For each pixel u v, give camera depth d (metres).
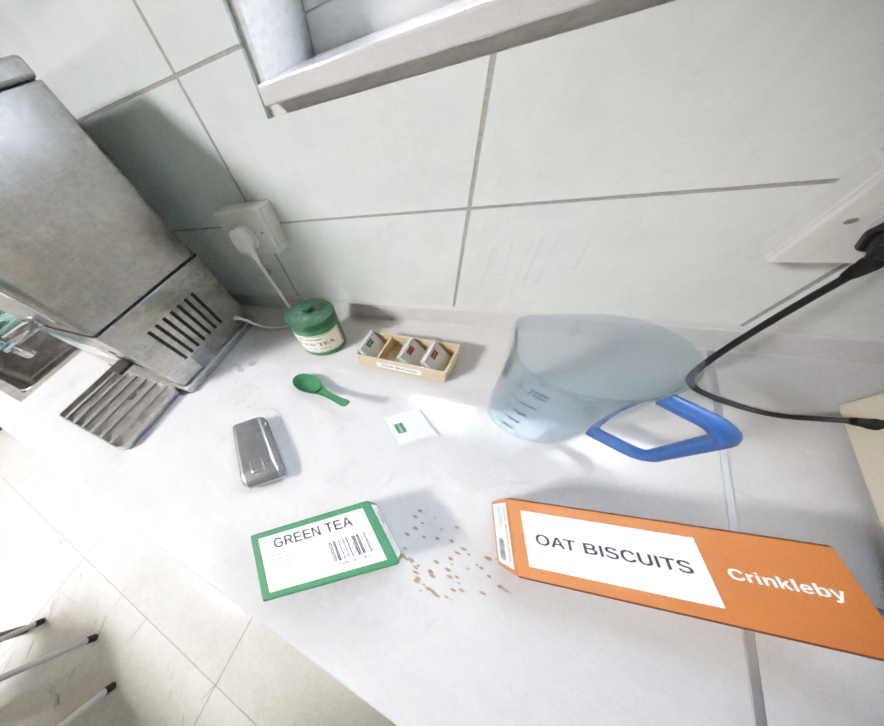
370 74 0.257
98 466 0.530
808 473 0.276
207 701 0.872
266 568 0.298
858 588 0.189
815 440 0.289
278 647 0.905
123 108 0.368
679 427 0.327
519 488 0.332
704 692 0.219
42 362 1.123
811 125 0.195
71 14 0.293
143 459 0.511
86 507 1.437
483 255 0.373
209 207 0.475
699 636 0.235
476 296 0.441
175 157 0.408
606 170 0.254
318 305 0.487
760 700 0.210
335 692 0.811
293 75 0.264
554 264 0.350
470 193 0.311
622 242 0.301
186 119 0.351
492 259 0.374
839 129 0.192
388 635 0.285
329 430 0.446
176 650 0.972
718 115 0.205
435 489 0.355
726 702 0.214
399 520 0.345
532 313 0.429
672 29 0.181
